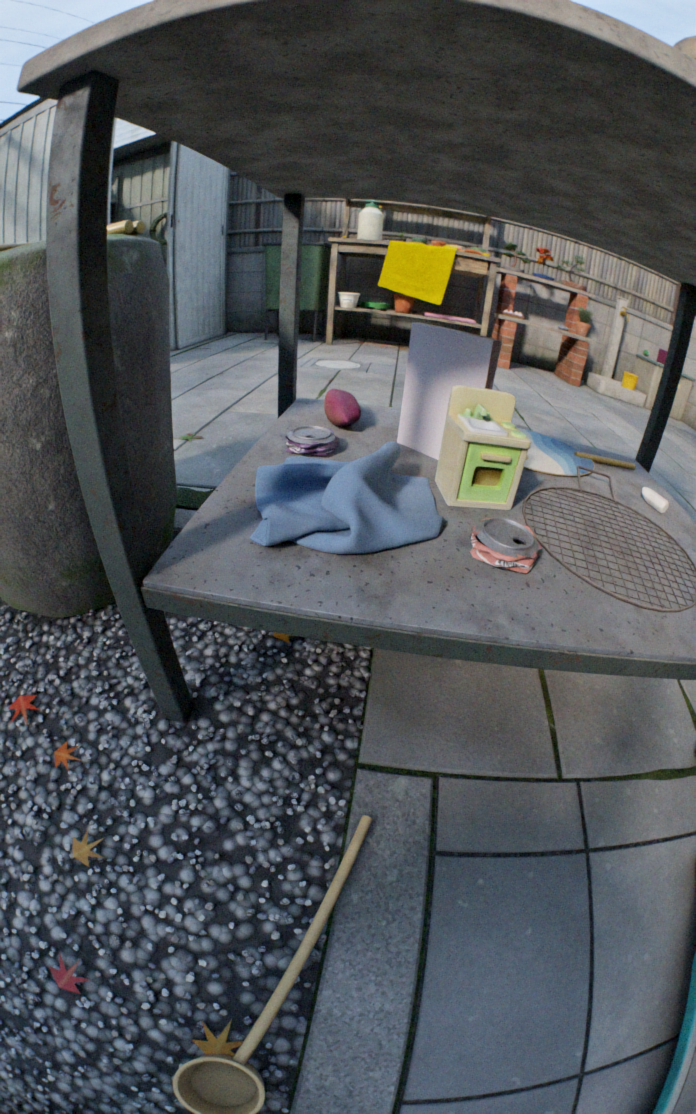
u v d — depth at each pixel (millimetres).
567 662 318
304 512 419
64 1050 130
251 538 392
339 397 635
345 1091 152
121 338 453
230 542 392
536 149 216
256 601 332
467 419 442
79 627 593
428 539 411
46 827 341
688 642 311
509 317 2599
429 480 527
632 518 504
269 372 2002
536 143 203
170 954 262
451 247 2332
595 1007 192
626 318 2754
